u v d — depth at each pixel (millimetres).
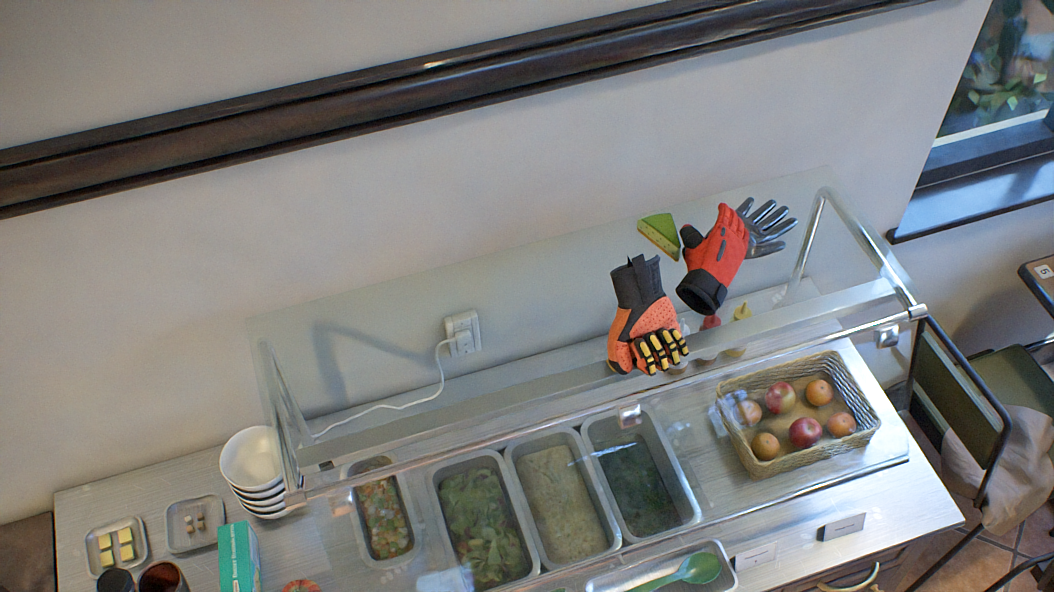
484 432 2092
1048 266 2532
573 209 1867
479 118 1611
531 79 1553
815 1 1623
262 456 1917
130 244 1574
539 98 1620
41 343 1679
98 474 2023
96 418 1882
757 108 1817
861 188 2130
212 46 1348
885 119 1969
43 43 1265
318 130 1494
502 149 1682
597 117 1698
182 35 1321
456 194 1731
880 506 1984
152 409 1916
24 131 1354
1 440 1840
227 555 1848
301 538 1953
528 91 1575
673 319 1624
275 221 1639
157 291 1674
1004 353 2685
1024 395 2599
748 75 1741
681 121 1776
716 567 1895
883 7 1694
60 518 1982
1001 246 2544
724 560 1906
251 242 1658
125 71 1334
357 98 1471
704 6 1557
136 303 1680
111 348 1745
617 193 1873
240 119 1435
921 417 2635
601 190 1851
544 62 1534
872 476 2024
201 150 1448
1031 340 3091
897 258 2415
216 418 2007
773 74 1760
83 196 1447
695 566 1904
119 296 1654
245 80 1408
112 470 2028
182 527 1967
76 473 1995
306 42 1392
